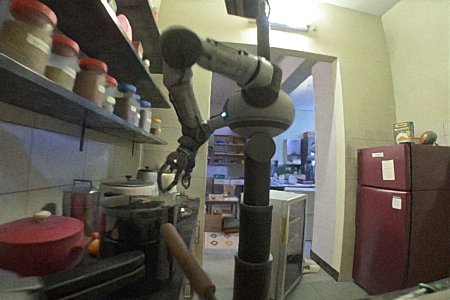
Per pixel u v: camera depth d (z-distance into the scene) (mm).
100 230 363
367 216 1496
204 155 1614
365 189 1556
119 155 1168
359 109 1784
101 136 942
